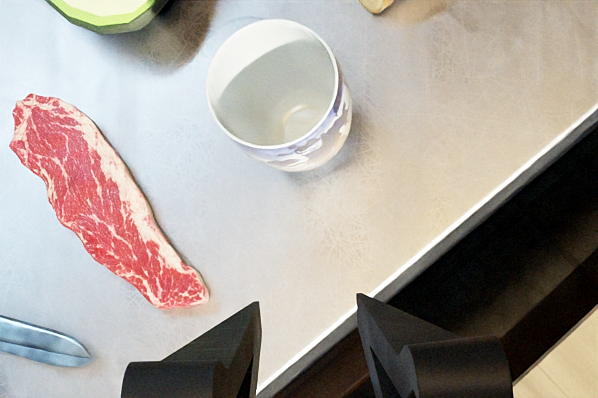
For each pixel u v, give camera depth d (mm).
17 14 573
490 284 1441
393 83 523
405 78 522
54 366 528
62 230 542
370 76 526
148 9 521
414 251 504
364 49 530
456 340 229
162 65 550
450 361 223
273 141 519
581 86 504
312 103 521
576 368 452
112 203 529
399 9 530
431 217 506
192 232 528
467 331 1434
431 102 517
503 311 1430
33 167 542
